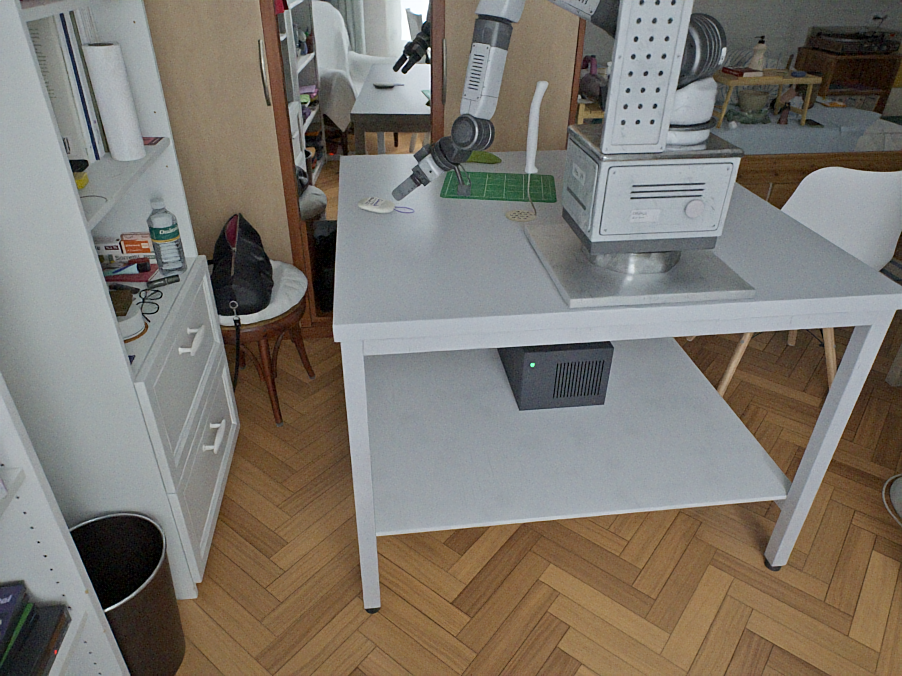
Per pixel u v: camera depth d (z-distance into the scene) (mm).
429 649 1461
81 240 1074
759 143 3361
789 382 2364
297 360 2449
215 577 1618
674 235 1188
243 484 1892
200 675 1405
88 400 1238
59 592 1065
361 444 1258
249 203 2265
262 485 1889
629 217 1153
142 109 1507
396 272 1277
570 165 1254
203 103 2077
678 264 1278
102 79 1288
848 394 1357
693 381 1963
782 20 4455
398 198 1482
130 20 1411
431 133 2231
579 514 1504
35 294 1114
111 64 1283
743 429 1773
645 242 1192
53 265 1091
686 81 1081
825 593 1601
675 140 1127
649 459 1665
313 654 1448
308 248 2426
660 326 1202
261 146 2168
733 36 4471
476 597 1576
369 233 1444
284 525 1762
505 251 1369
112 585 1434
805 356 2514
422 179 1526
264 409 2193
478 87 1316
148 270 1596
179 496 1409
